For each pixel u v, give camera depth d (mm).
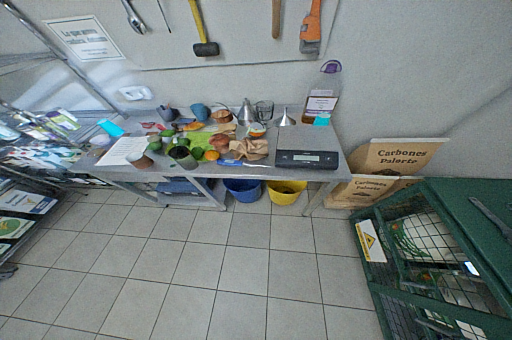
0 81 1015
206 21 644
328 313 964
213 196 1123
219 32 673
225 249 1254
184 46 732
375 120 1031
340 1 573
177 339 941
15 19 709
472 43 645
